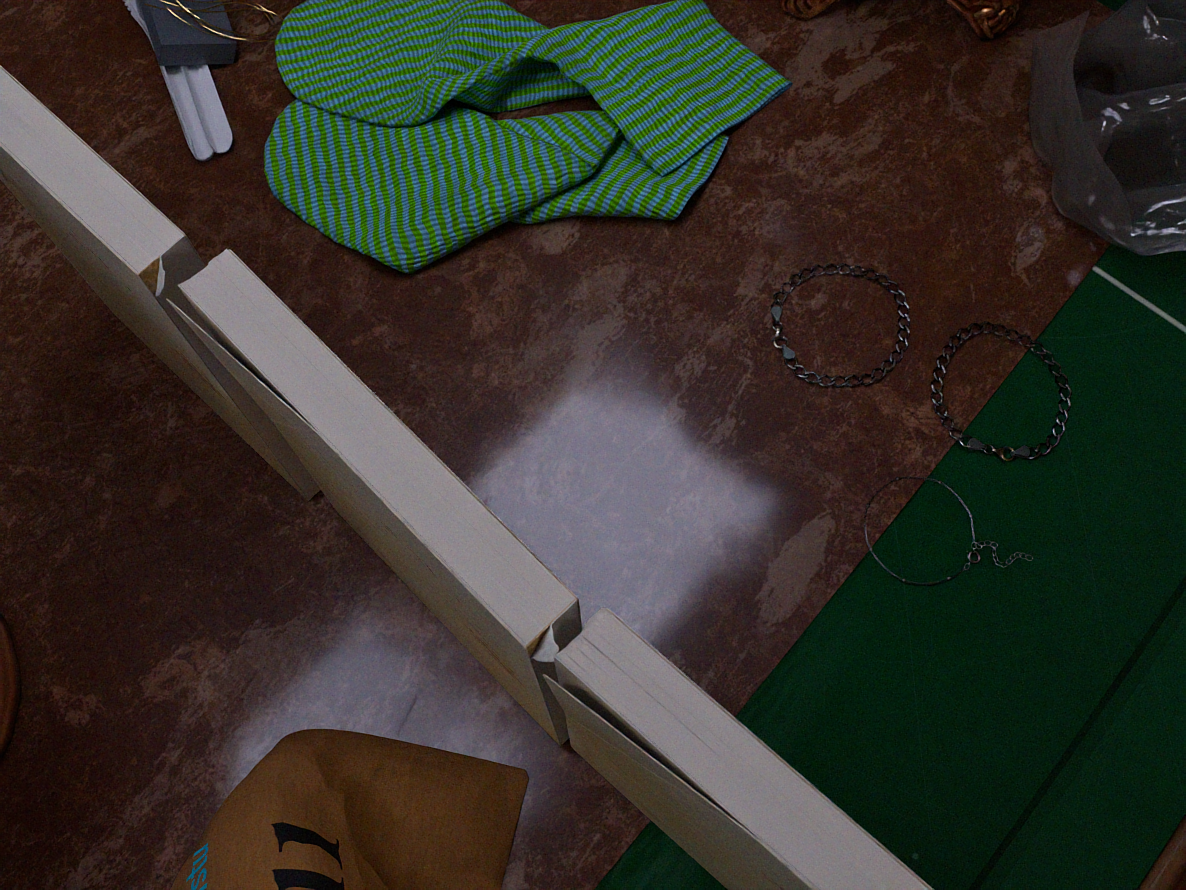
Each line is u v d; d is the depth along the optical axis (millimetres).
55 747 490
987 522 521
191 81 611
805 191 585
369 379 551
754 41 621
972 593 509
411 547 339
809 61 615
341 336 560
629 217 581
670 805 363
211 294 331
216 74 621
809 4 613
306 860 422
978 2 600
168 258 339
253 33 631
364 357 556
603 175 579
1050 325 556
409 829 466
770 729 489
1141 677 455
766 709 492
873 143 595
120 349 560
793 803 276
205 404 548
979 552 515
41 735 492
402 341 558
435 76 586
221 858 427
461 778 478
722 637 502
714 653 500
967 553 515
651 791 373
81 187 346
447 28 621
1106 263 569
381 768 476
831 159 592
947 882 465
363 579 515
